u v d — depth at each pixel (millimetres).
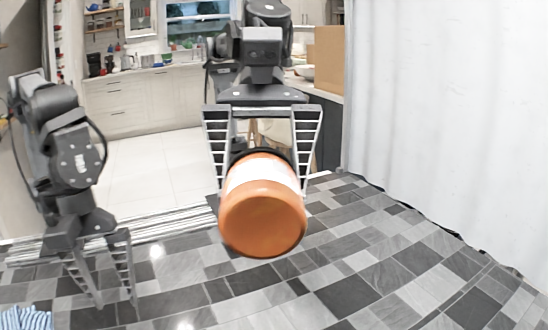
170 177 2859
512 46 476
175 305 540
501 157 562
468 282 548
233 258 682
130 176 2884
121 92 3763
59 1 1470
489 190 600
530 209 507
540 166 474
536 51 431
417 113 783
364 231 764
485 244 632
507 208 566
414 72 754
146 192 2577
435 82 705
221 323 505
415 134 805
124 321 485
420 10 680
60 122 313
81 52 3504
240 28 443
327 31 1567
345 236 749
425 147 781
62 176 290
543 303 428
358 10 886
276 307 544
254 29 316
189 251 701
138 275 611
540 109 452
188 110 4238
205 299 560
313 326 498
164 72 3871
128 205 2363
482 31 542
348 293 570
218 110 341
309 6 4663
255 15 352
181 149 3564
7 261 549
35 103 304
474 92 605
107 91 3668
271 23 357
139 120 3996
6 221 1157
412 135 813
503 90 523
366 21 881
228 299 563
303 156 311
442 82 682
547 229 465
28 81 402
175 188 2650
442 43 652
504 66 506
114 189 2622
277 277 623
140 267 636
